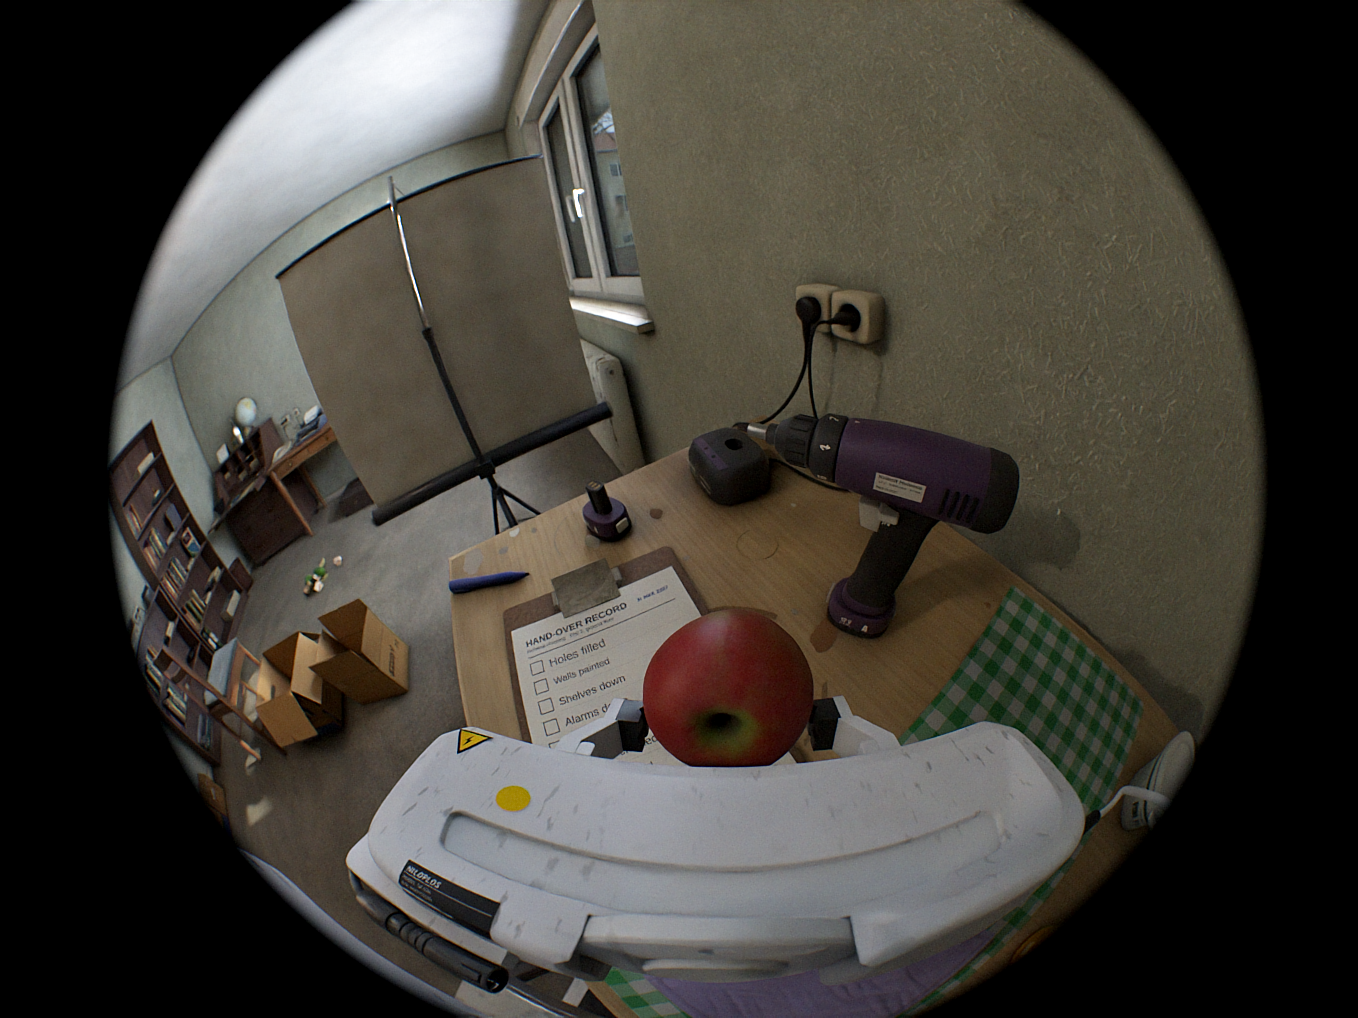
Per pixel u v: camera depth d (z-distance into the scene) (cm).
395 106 72.3
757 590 38.7
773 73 29.7
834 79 24.3
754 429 28.1
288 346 160.1
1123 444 17.6
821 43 20.5
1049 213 15.4
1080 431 22.7
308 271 51.7
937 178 24.4
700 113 46.0
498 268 88.5
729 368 82.1
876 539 26.0
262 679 60.7
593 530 47.9
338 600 140.0
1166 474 12.2
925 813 5.1
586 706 29.7
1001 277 24.8
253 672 84.3
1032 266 20.7
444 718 93.3
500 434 114.5
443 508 197.9
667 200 70.2
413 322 81.7
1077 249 14.8
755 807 6.8
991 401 32.8
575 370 118.4
